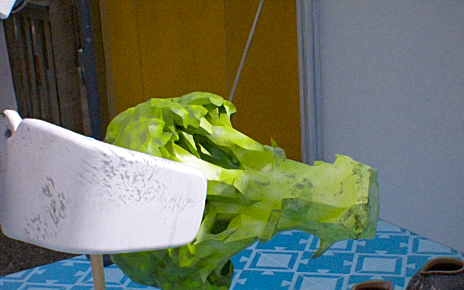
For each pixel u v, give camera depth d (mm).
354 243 1463
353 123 1575
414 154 1453
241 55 3547
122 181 391
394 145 1491
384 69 1475
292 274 1358
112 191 389
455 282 1078
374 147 1538
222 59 3673
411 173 1468
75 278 1389
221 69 3695
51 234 394
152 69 4234
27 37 5206
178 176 410
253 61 3481
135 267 517
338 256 1415
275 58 3351
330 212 521
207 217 534
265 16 3352
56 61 4675
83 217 388
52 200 395
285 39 3273
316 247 1456
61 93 4713
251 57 3488
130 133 506
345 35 1546
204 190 424
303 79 1633
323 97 1637
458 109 1347
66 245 390
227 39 3612
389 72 1466
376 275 1338
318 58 1618
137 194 396
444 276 1083
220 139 545
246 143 547
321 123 1653
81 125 4785
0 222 419
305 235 1509
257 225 532
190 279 529
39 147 404
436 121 1393
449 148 1380
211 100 548
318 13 1597
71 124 4750
